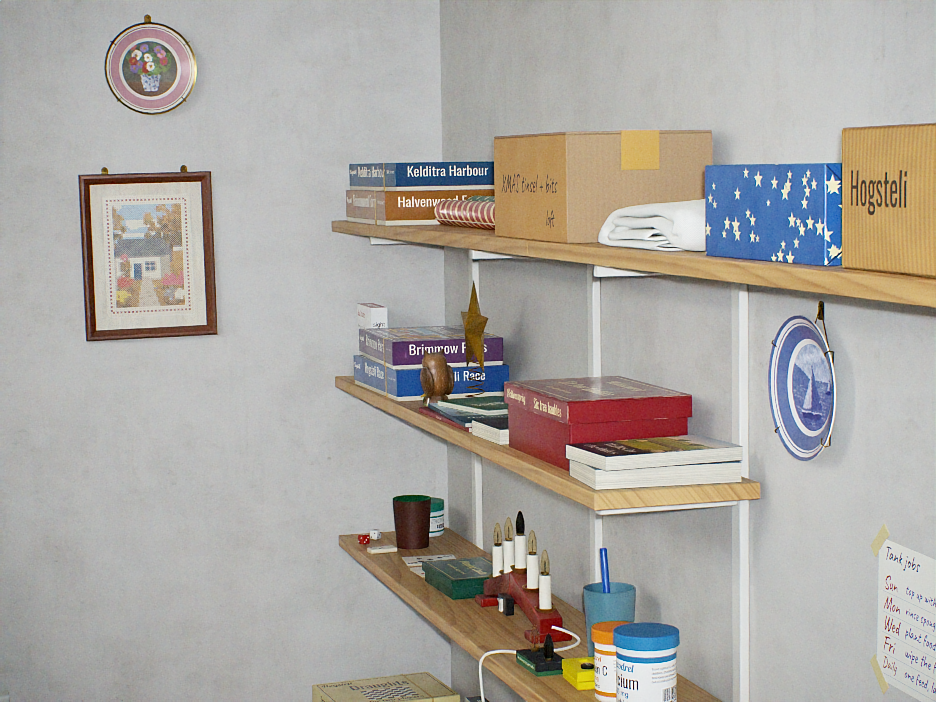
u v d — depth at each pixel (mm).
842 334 2056
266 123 3421
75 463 3375
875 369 1990
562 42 2868
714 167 1874
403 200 3074
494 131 3210
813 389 2099
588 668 2435
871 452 2006
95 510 3392
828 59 2060
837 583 2092
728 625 2376
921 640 1919
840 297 2057
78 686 3410
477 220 2809
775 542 2237
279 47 3416
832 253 1679
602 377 2575
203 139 3391
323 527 3516
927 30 1862
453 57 3424
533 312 3053
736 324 2284
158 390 3406
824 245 1677
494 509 3301
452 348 3097
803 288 1653
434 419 2841
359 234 3225
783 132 2171
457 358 3101
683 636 2516
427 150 3512
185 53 3348
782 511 2215
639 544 2653
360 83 3465
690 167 2285
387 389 3119
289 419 3480
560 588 2983
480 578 2953
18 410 3338
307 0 3424
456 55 3405
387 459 3540
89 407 3373
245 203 3423
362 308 3409
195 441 3433
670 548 2546
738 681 2322
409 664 3587
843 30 2025
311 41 3432
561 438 2355
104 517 3398
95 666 3416
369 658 3563
